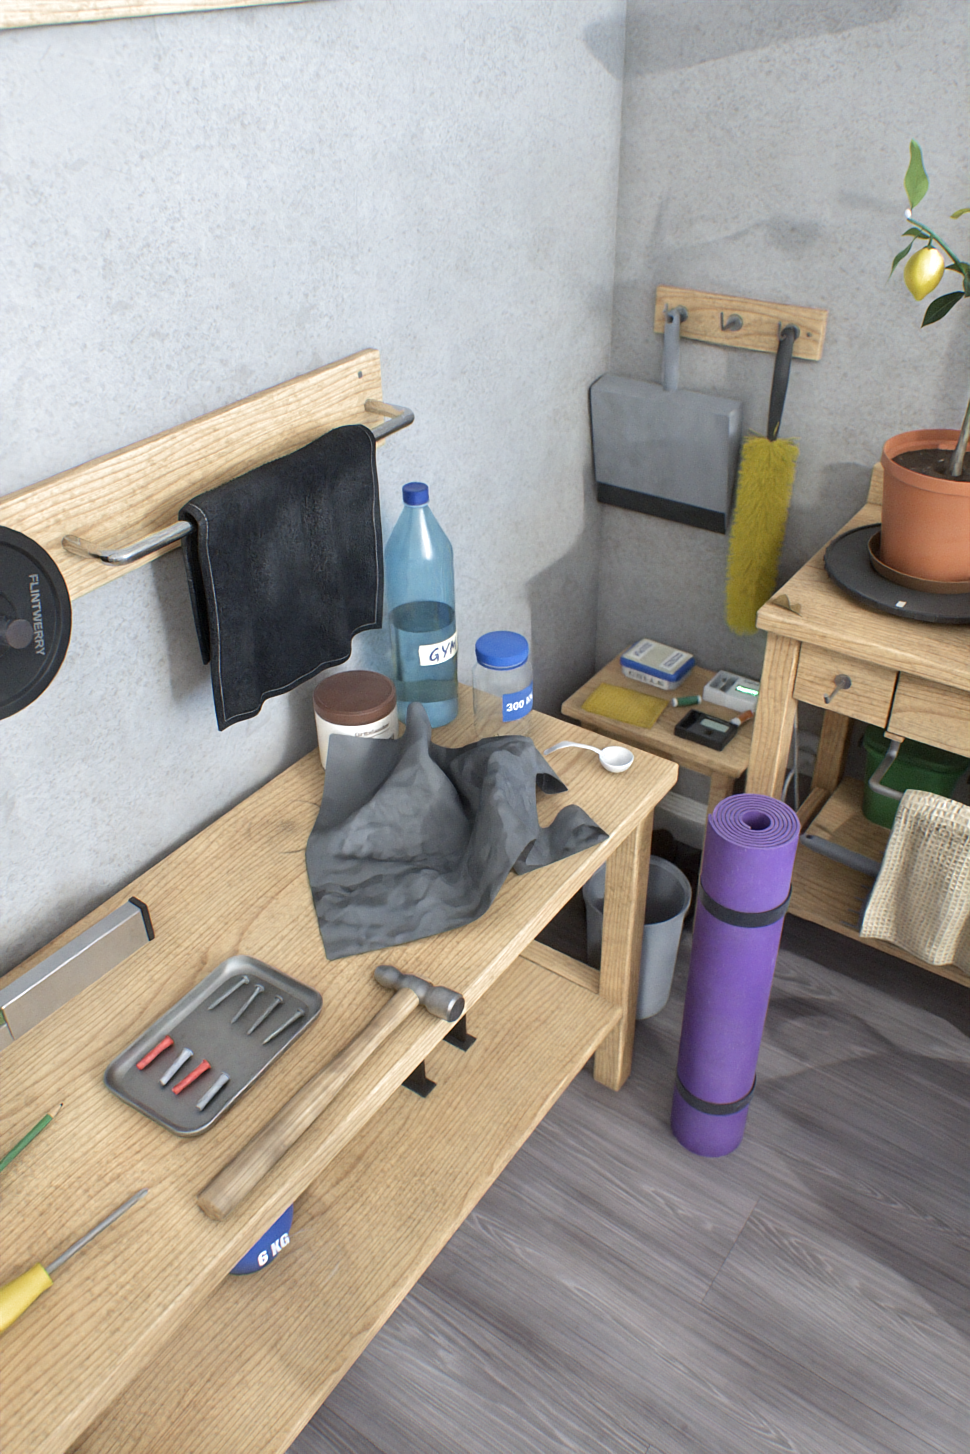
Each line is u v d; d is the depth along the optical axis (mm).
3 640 961
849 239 1597
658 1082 1847
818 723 2013
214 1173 1026
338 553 1308
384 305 1407
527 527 1863
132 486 1157
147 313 1128
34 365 1045
